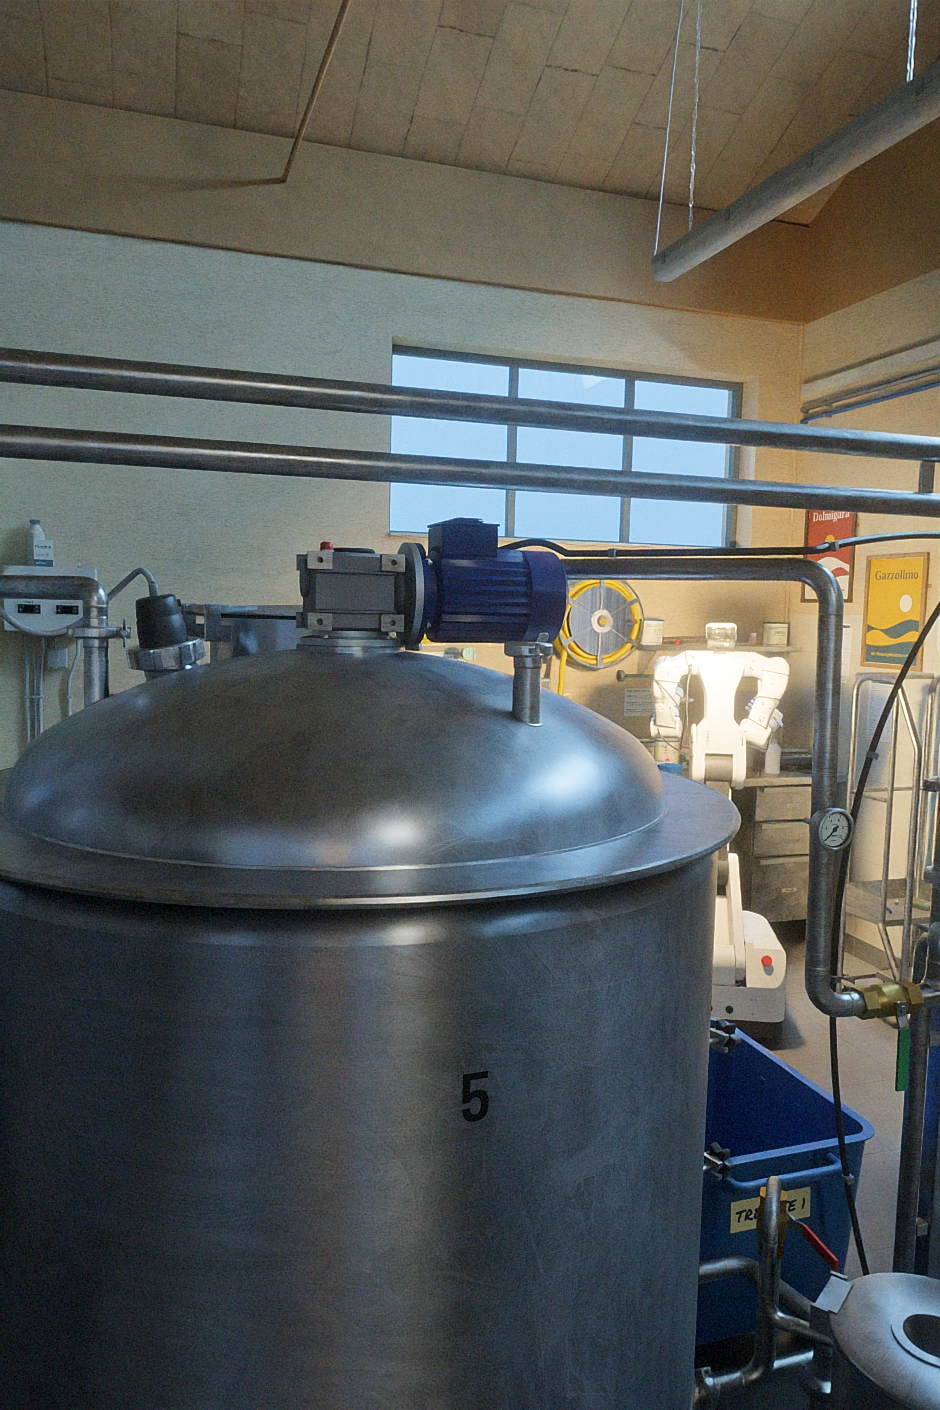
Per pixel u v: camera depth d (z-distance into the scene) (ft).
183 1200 3.454
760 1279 5.490
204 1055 3.393
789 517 17.720
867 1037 13.125
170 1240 3.477
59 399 13.861
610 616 16.157
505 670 16.328
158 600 5.159
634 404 17.113
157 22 12.689
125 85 13.425
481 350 15.971
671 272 12.106
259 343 14.626
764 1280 5.457
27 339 13.665
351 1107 3.414
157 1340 3.523
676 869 4.167
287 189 14.435
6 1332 3.850
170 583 14.556
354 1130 3.423
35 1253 3.706
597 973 3.743
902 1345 5.017
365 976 3.377
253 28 12.906
